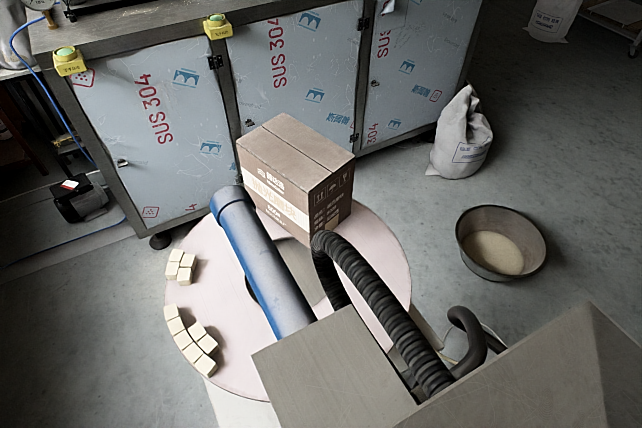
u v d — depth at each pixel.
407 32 1.865
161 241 2.074
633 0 4.087
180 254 0.909
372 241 0.963
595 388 0.254
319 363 0.386
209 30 1.347
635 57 3.311
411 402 0.363
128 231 2.147
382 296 0.389
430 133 2.639
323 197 0.855
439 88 2.255
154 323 1.820
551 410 0.243
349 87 1.923
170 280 0.892
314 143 0.890
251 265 0.476
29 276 1.978
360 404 0.362
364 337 0.402
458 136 2.189
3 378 1.663
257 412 0.873
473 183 2.397
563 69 3.229
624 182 2.405
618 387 0.250
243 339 0.805
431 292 1.924
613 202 2.300
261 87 1.684
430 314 1.850
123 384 1.648
